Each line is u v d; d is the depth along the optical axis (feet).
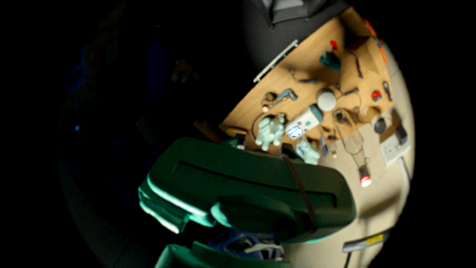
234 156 0.333
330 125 1.066
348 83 0.632
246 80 3.714
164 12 1.683
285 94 1.074
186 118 6.530
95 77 2.556
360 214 0.438
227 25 2.350
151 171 0.255
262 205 0.165
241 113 1.527
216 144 0.379
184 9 1.893
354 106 0.732
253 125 1.568
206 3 1.696
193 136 2.087
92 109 3.723
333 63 0.503
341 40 0.374
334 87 0.763
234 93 3.082
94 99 3.519
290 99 1.116
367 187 0.526
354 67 0.472
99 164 6.924
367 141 0.753
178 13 2.034
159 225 8.537
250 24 2.150
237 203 0.177
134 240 2.910
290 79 0.960
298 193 0.236
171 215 0.203
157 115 4.639
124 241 2.116
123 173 6.260
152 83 5.335
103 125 5.978
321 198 0.213
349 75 0.570
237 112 1.540
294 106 1.151
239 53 3.046
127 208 6.099
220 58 3.379
